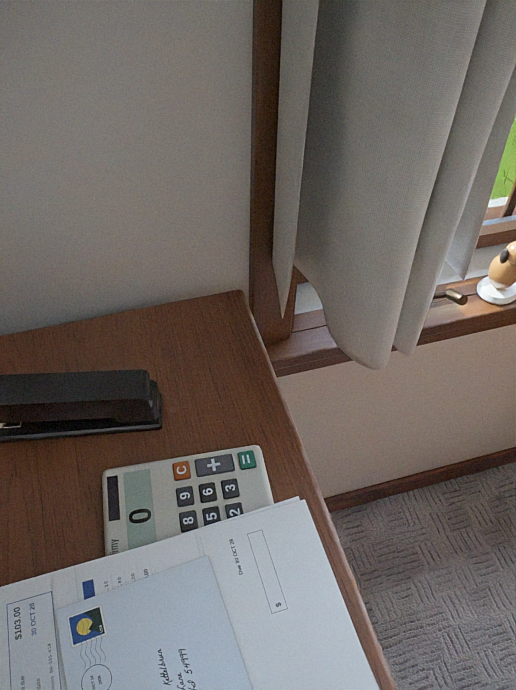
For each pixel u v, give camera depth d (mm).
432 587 1221
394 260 479
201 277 698
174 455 552
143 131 543
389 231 462
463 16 340
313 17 411
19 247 598
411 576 1234
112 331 645
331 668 421
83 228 602
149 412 548
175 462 530
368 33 394
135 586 452
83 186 567
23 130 512
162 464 528
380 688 436
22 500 522
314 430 1045
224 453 536
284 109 513
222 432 568
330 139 534
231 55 514
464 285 884
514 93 506
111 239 622
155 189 592
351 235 498
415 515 1317
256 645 429
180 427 571
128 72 500
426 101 383
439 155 410
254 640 431
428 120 390
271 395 596
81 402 526
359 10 399
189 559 467
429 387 1045
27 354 623
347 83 436
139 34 480
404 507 1329
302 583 457
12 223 575
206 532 481
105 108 517
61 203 574
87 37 471
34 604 444
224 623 436
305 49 434
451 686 1109
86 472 540
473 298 868
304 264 660
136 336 641
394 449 1194
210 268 691
